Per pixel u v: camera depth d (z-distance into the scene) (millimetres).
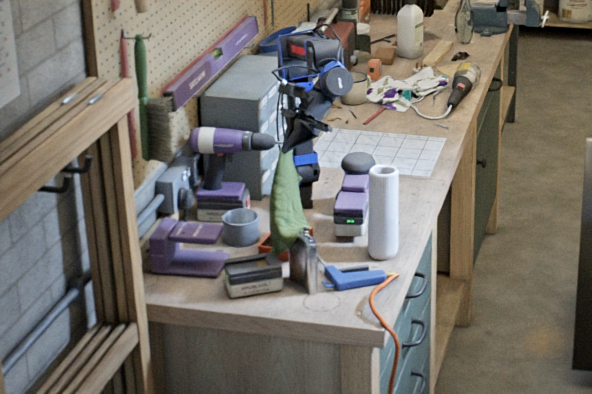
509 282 4330
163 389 2659
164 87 2704
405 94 3610
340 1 4256
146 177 2642
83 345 2340
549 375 3782
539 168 5271
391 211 2658
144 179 2632
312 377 2594
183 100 2742
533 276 4372
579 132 5663
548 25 6901
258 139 2798
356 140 3333
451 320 3743
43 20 2182
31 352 2231
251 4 3266
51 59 2223
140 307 2418
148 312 2515
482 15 4263
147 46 2593
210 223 2853
